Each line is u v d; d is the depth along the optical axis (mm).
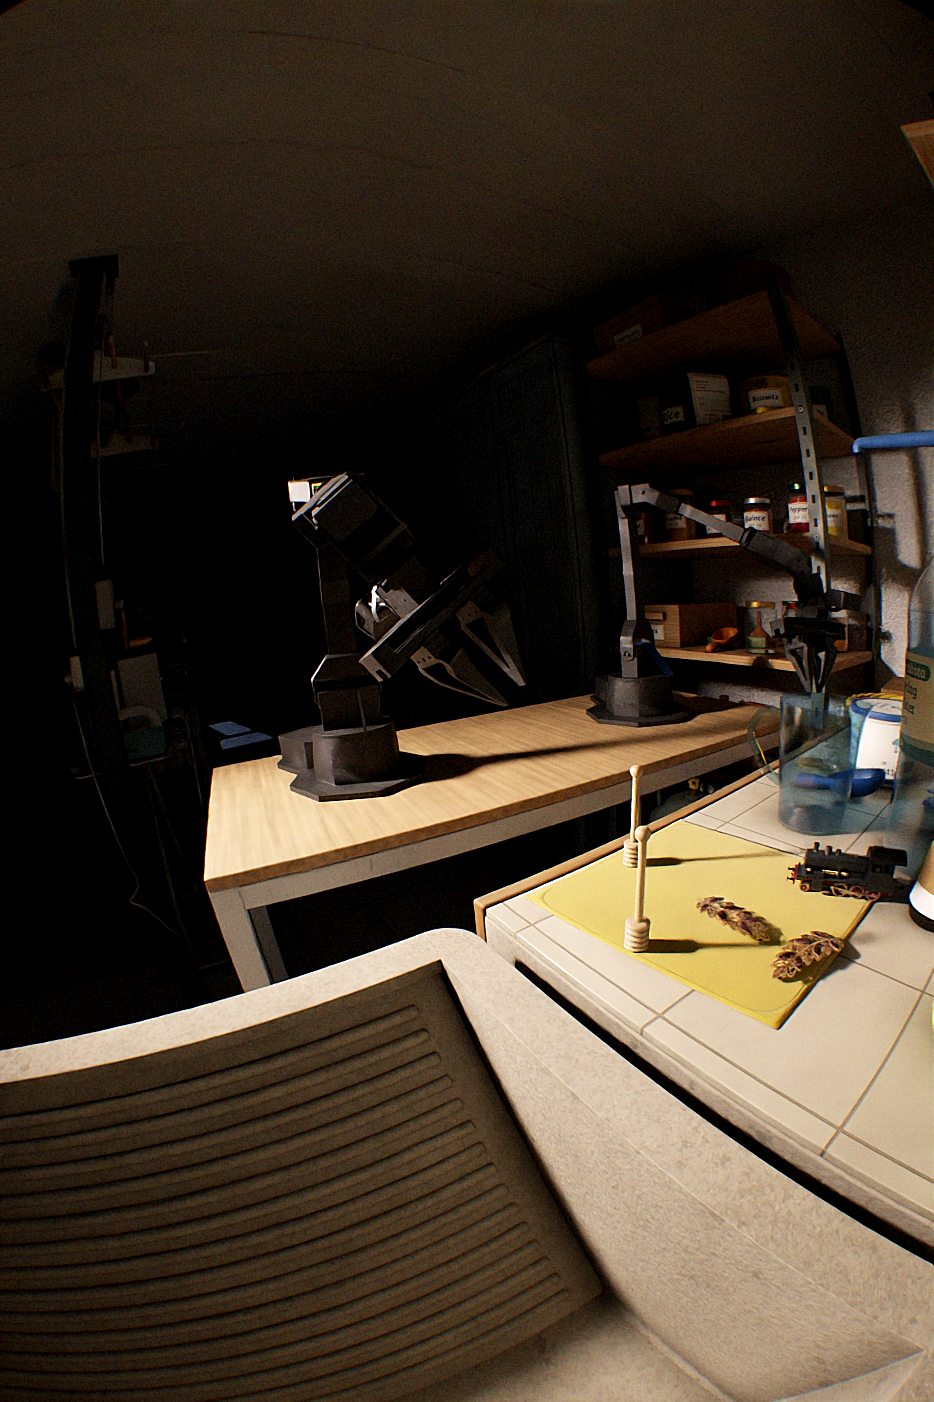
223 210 727
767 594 1389
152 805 1825
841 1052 238
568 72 379
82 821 3269
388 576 407
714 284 868
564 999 384
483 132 588
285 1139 300
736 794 661
